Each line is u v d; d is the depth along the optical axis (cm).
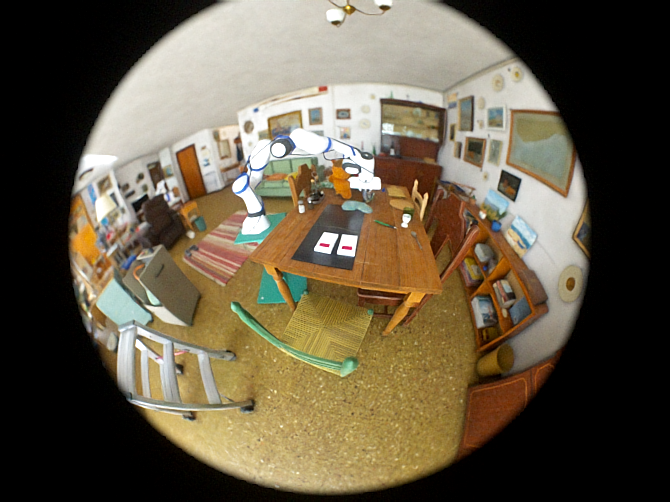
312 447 28.7
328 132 276.8
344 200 110.9
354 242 68.7
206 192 437.4
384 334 93.5
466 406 29.2
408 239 71.0
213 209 319.1
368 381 69.0
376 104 215.1
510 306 54.4
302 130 64.4
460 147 149.4
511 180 65.8
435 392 49.9
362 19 32.6
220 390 53.3
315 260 62.8
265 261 64.2
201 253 181.0
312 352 56.6
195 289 114.4
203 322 98.9
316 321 69.4
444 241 65.9
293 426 41.9
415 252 63.2
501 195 83.9
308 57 102.0
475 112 91.4
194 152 352.2
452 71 73.8
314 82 193.8
